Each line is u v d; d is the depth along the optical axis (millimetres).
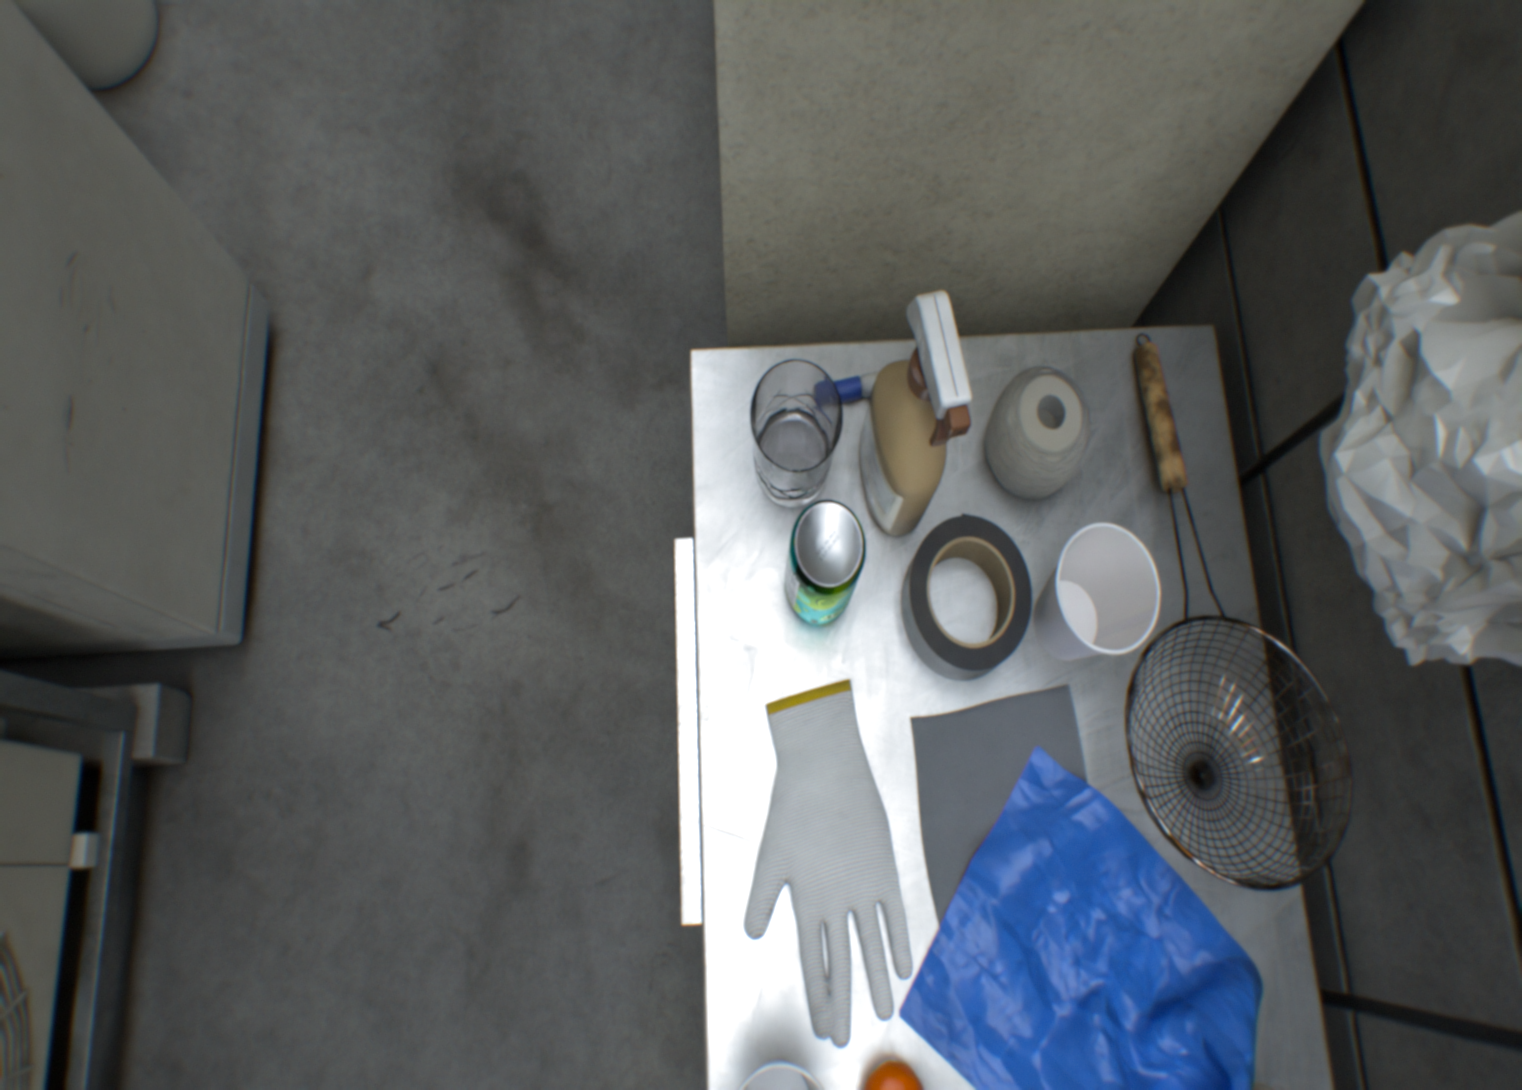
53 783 1367
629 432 1743
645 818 1592
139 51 1858
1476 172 635
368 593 1662
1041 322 1108
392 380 1751
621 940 1548
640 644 1657
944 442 698
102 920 1409
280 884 1551
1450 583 566
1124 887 812
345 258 1803
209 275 1527
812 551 760
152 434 1363
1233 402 952
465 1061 1501
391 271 1800
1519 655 555
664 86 1909
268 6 1923
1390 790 740
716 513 878
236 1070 1488
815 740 818
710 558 868
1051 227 938
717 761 828
